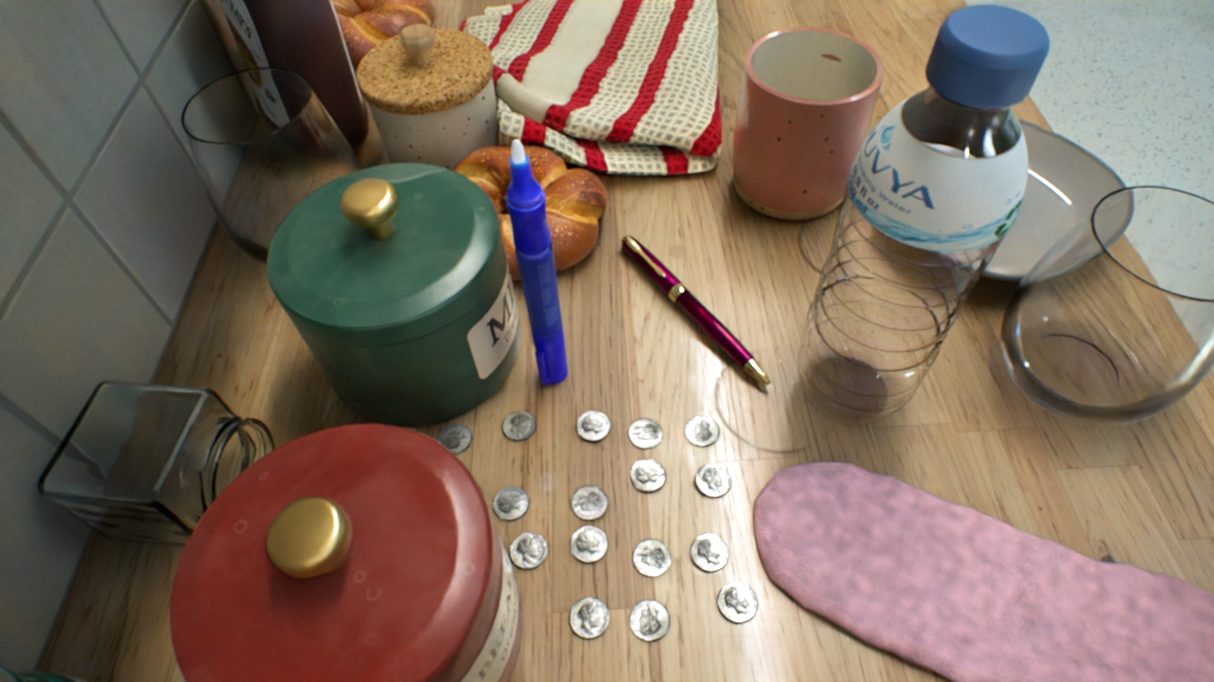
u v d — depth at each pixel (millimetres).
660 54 547
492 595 256
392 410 372
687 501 356
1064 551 326
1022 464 361
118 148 392
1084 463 360
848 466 356
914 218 257
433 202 359
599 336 420
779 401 389
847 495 347
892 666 307
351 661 229
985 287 432
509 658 299
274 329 432
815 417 382
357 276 331
